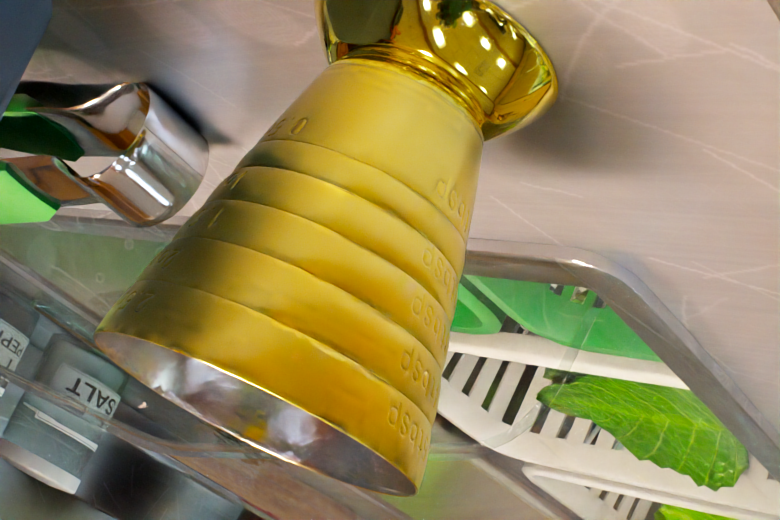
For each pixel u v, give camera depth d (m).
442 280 0.184
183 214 0.363
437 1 0.187
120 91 0.288
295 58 0.236
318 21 0.206
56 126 0.311
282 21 0.224
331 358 0.166
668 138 0.202
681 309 0.266
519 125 0.207
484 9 0.187
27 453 0.645
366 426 0.166
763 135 0.188
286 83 0.248
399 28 0.190
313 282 0.169
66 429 0.654
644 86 0.191
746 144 0.192
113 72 0.283
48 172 0.296
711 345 0.278
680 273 0.249
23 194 0.306
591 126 0.210
